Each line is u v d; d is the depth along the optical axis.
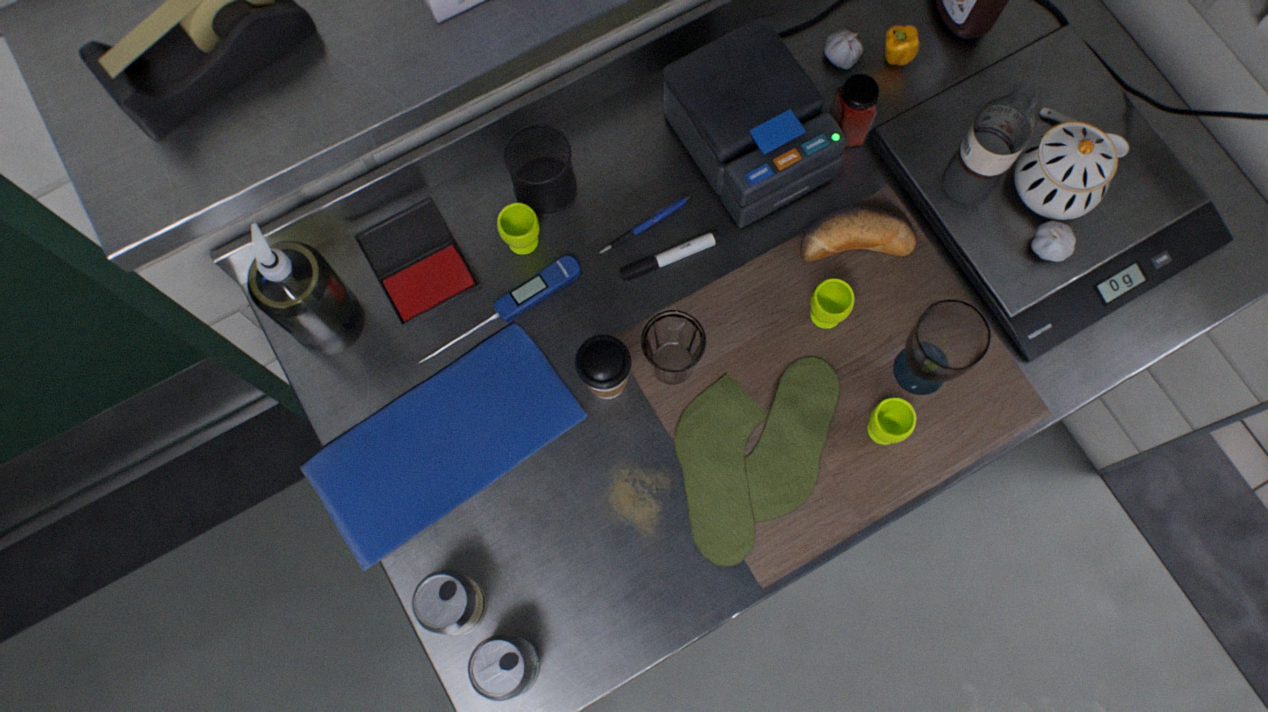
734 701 1.986
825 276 1.274
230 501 2.092
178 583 2.047
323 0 0.785
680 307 1.262
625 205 1.304
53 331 1.543
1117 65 1.363
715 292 1.268
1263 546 2.069
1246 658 2.007
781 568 1.172
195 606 2.035
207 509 2.087
